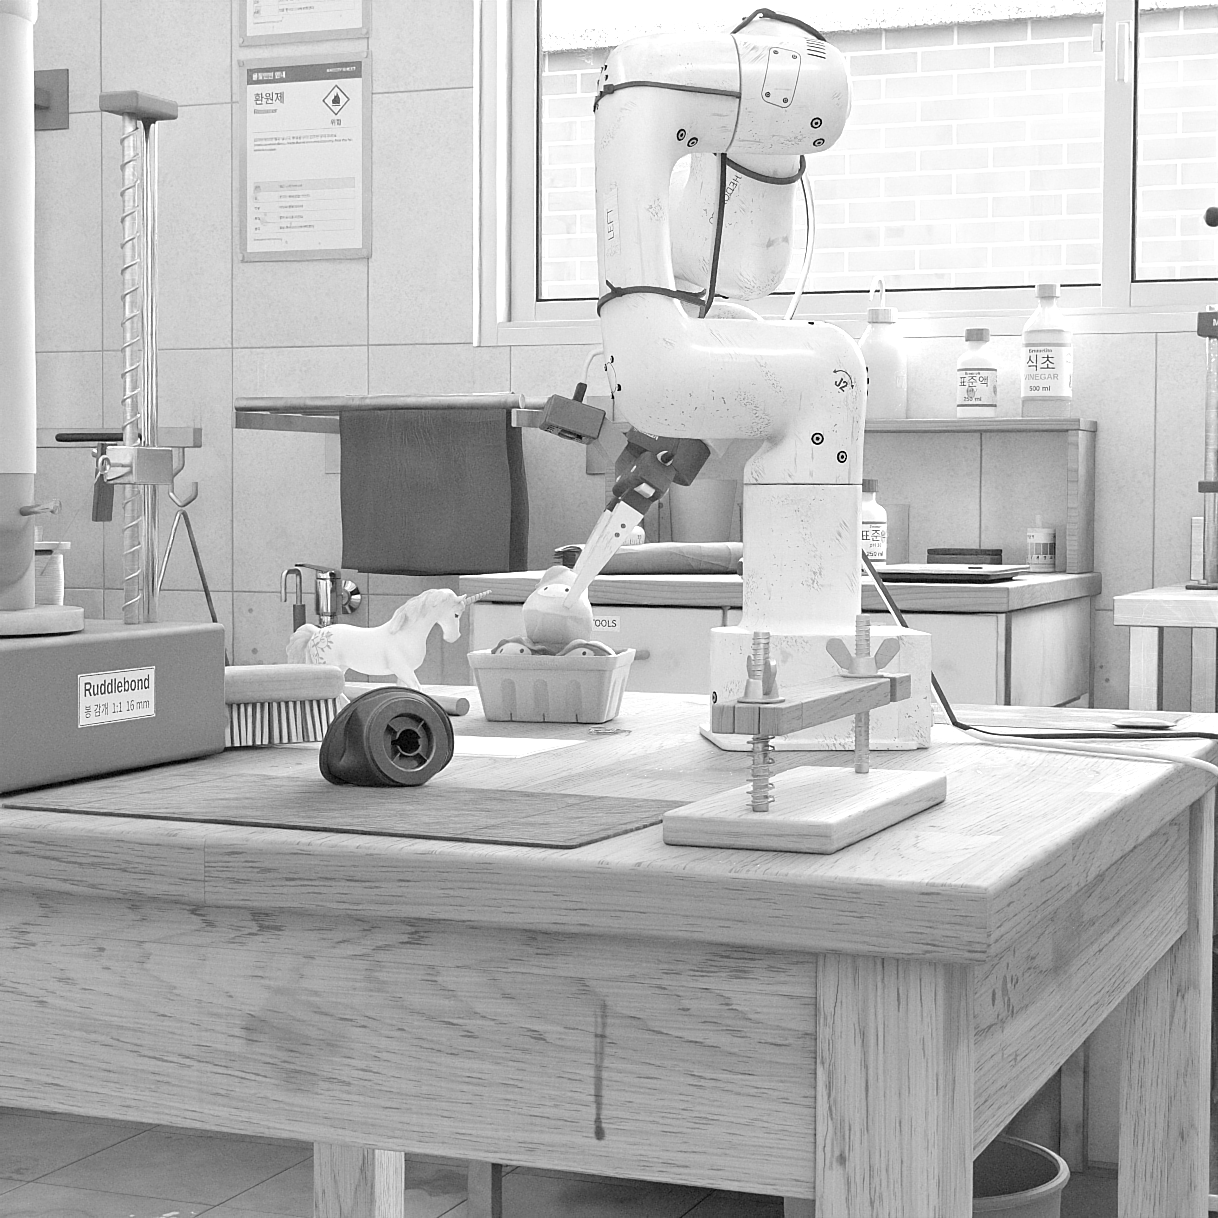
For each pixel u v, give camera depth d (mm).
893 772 1324
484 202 3849
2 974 1269
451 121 3837
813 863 1101
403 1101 1184
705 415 1594
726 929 1082
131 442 1503
